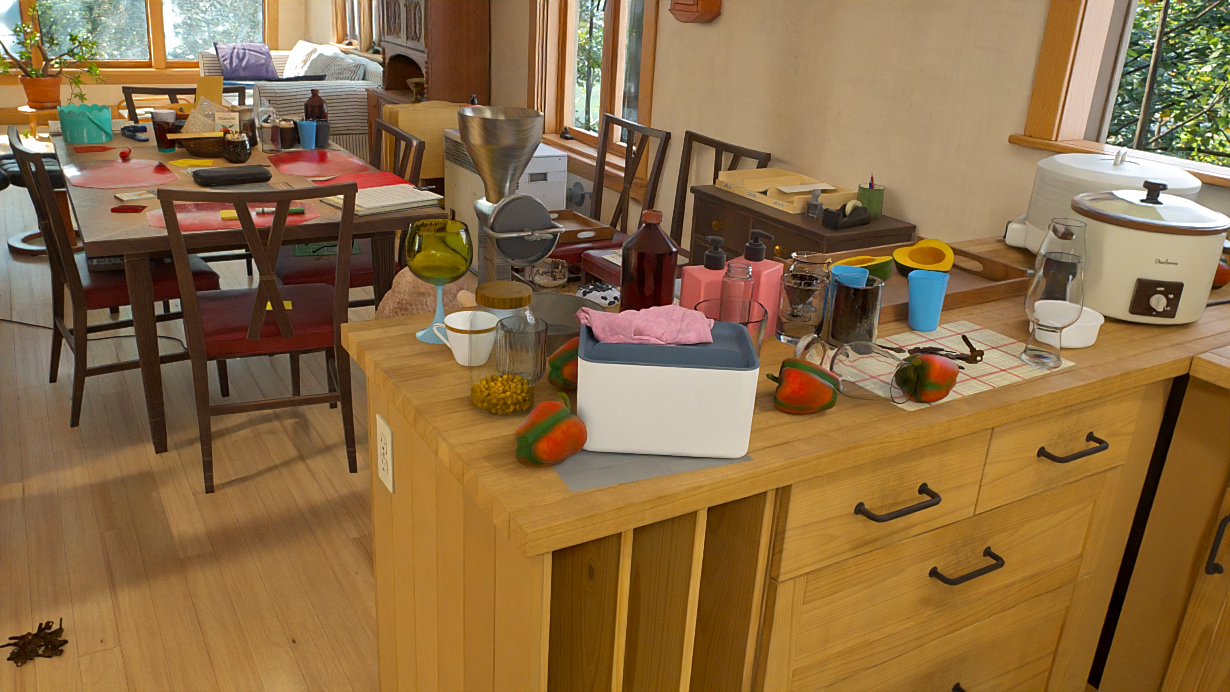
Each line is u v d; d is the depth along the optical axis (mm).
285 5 8571
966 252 2072
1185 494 1798
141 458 2972
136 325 2834
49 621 2200
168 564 2475
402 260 3454
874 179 3122
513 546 1144
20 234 4951
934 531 1507
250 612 2315
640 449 1220
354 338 1550
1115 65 2593
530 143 1588
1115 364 1629
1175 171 2128
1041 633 1821
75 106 3759
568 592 1350
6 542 2526
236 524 2663
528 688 1170
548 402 1188
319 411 3341
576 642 1350
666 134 3786
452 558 1344
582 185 4774
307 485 2877
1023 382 1532
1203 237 1738
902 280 1996
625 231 4066
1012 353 1647
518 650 1178
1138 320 1797
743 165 3682
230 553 2535
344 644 2227
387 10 5736
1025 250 2310
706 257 1550
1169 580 1848
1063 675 1914
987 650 1735
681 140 4005
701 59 3812
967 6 2730
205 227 2677
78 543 2539
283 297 3043
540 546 1072
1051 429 1581
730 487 1199
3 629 2211
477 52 5406
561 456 1155
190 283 2620
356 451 3089
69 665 2114
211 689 2070
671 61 3987
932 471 1448
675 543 1304
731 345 1298
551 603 1406
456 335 1435
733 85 3666
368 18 7333
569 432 1159
